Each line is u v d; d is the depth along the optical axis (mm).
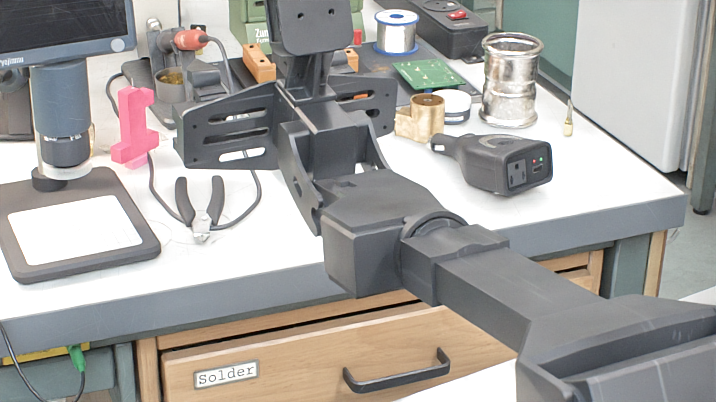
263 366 1141
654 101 3100
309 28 761
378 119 860
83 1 1001
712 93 2874
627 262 1258
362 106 849
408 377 1171
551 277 592
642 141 3181
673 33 2975
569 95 3668
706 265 2797
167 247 1101
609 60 3266
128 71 1430
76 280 1049
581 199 1195
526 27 3714
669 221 1214
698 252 2850
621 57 3209
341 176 760
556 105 1398
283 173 784
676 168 3125
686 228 2952
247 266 1075
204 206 1171
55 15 994
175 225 1137
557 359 500
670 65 3010
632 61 3164
